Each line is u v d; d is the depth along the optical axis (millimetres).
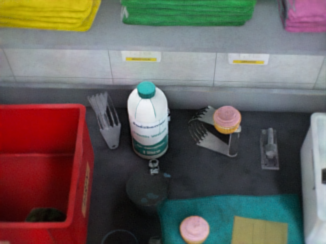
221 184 1158
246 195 1138
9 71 1230
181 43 747
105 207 1124
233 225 1086
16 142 1166
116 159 1204
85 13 728
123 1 742
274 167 1178
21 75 1241
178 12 746
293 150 1215
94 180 1168
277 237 1065
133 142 1175
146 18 751
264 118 1277
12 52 1171
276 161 1188
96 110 1254
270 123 1267
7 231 911
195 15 753
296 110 1281
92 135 1249
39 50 1161
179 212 1113
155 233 1084
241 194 1141
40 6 724
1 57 1187
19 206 1122
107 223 1099
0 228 884
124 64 1190
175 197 1138
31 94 1273
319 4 735
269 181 1161
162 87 1242
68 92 1259
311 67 1169
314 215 997
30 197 1136
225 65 1178
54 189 1149
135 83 1249
